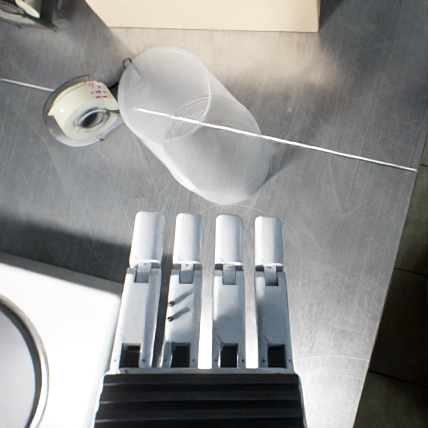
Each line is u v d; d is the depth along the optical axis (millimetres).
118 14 432
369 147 428
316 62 435
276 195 438
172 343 191
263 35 441
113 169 456
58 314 381
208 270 444
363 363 426
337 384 429
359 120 430
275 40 440
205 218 445
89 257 457
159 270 214
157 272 213
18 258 436
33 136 466
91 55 460
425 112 423
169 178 449
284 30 436
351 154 430
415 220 1299
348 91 431
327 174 432
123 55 456
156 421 157
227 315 202
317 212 433
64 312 380
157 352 448
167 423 157
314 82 435
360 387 426
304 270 434
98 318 377
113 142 456
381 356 1304
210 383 169
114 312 377
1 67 471
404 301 1299
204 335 443
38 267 412
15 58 469
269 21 422
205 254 444
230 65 444
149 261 216
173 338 192
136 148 454
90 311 378
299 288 434
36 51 467
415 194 1300
